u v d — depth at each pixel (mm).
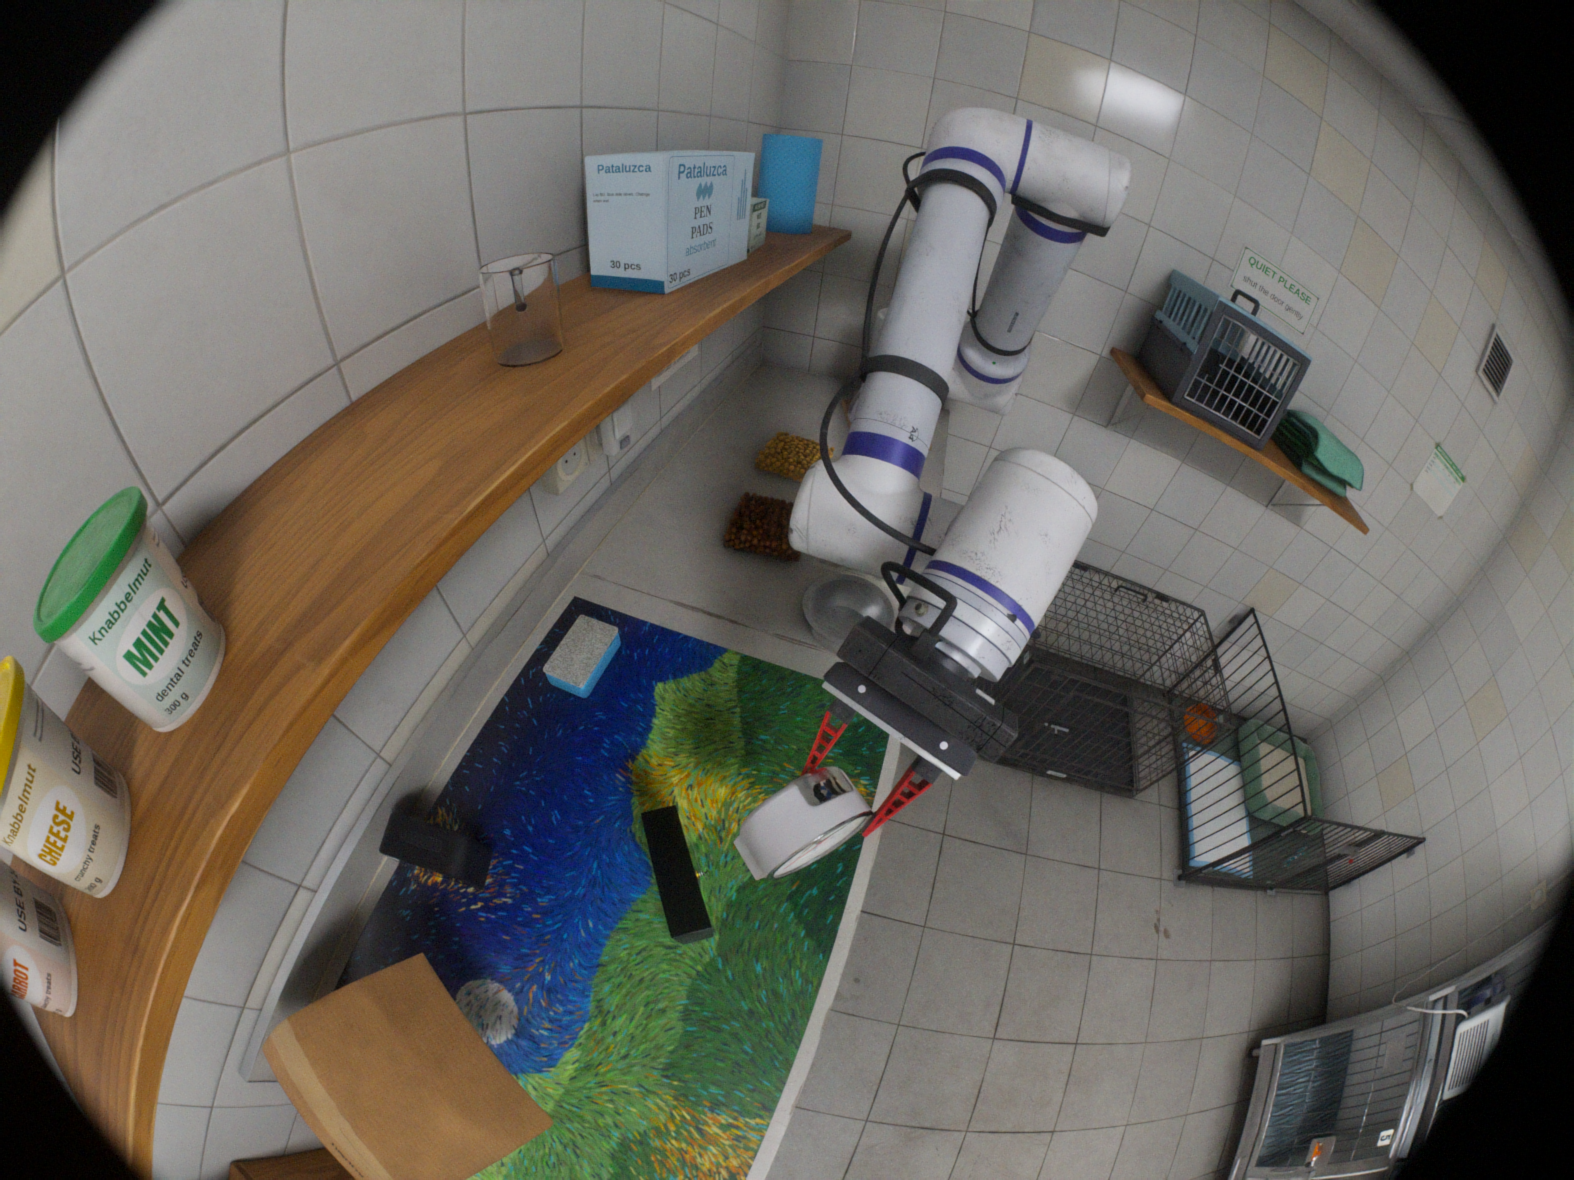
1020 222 555
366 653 208
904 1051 1012
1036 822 1480
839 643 724
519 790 591
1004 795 1544
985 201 452
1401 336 529
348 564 225
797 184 787
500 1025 396
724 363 1229
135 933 70
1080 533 342
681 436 1085
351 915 432
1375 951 673
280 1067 193
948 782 1570
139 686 116
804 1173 761
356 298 306
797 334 1393
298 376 284
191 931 94
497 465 287
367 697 465
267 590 207
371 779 486
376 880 475
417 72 214
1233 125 490
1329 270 587
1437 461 632
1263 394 731
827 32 716
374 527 245
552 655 682
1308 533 1112
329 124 180
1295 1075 558
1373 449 800
